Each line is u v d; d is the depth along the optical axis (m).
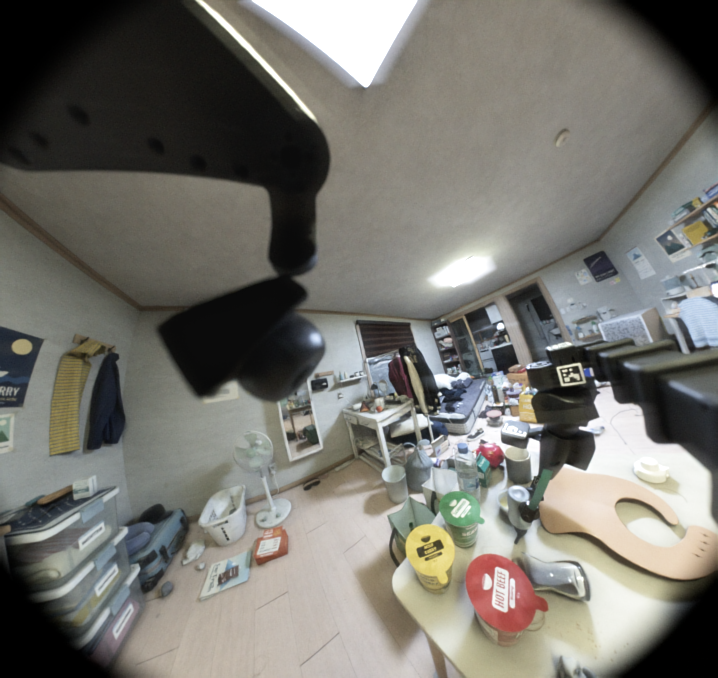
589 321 1.277
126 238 0.308
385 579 0.283
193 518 0.474
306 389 1.493
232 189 0.437
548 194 0.573
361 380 2.094
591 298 1.220
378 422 1.155
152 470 0.460
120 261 0.364
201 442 0.797
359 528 0.602
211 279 0.899
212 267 0.805
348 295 1.852
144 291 0.635
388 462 1.050
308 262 0.057
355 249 1.120
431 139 0.399
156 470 0.479
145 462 0.449
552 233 0.994
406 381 1.846
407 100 0.252
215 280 0.928
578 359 0.095
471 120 0.291
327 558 0.407
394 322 2.956
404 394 1.648
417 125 0.343
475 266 1.545
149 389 0.658
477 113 0.258
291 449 1.160
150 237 0.394
